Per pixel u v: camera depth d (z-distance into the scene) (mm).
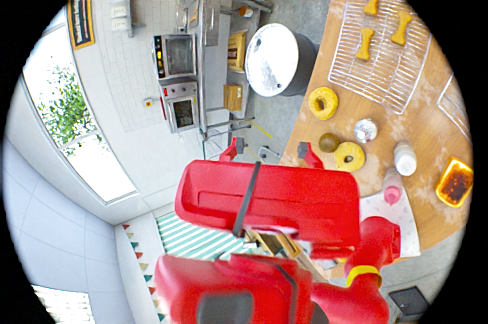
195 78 1368
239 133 2653
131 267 2010
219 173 138
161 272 55
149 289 1779
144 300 1628
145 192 2566
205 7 731
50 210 932
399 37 104
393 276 700
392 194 203
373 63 214
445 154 111
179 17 1024
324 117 397
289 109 1479
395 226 260
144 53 1136
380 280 177
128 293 1623
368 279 178
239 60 1426
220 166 142
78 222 1469
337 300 179
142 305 1546
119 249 2194
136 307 1480
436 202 143
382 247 239
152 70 1336
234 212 115
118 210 2369
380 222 299
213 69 1788
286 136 1676
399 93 189
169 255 82
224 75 1949
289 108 1474
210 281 52
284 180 125
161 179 2621
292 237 125
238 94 1759
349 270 246
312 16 740
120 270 1892
